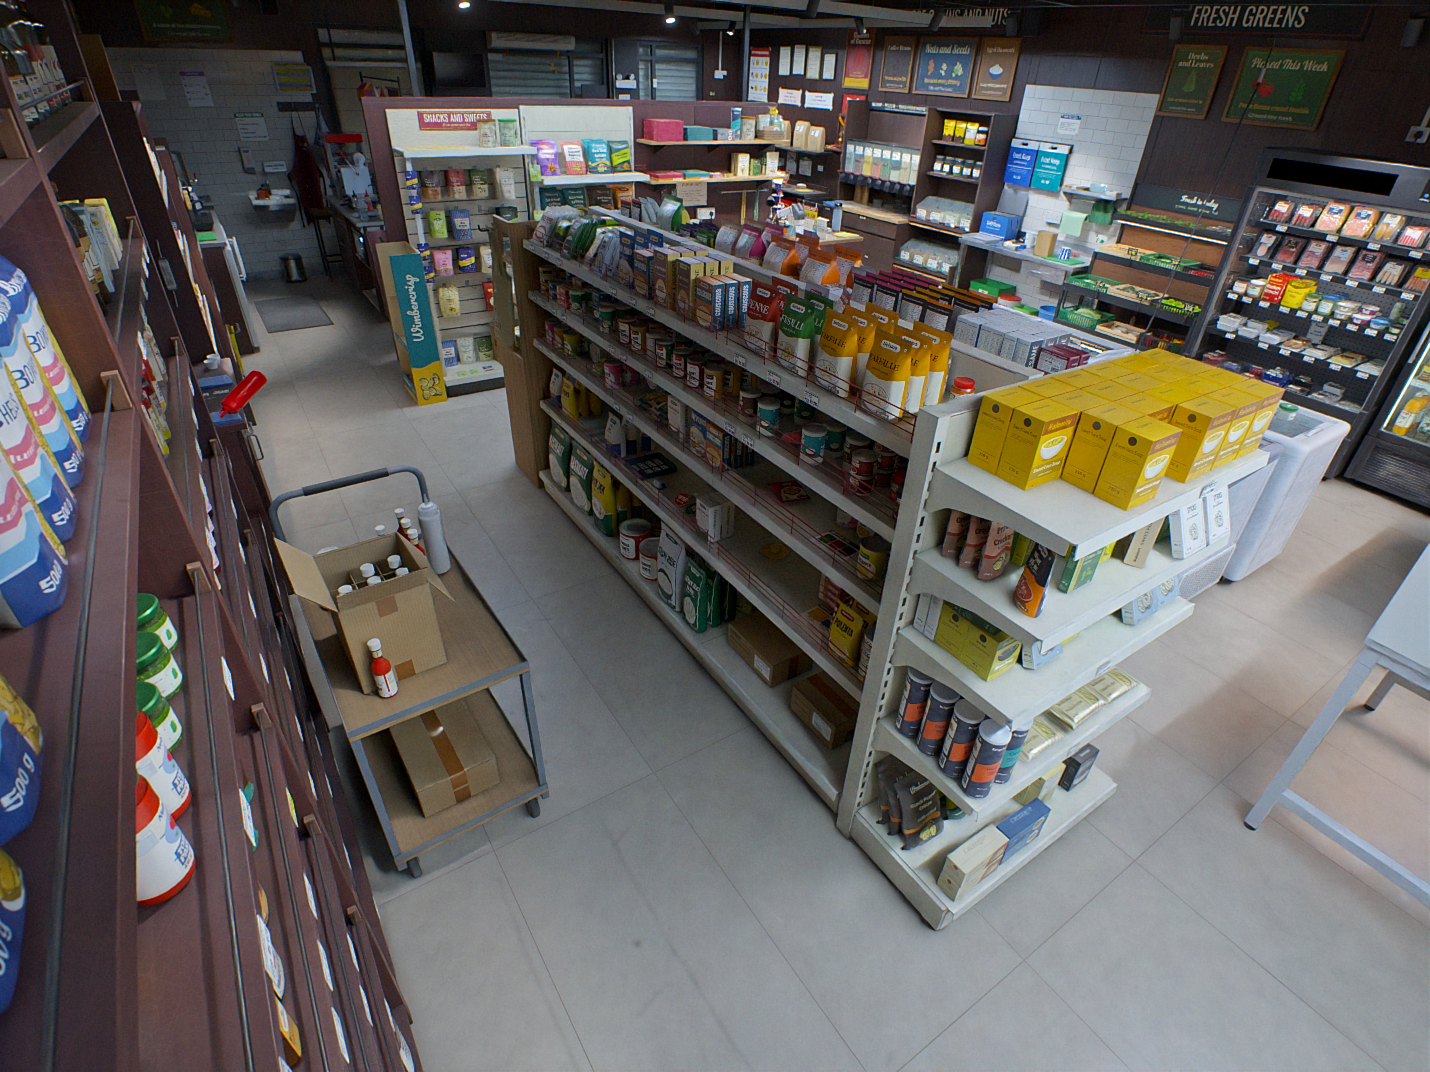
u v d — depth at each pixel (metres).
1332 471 4.828
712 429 2.630
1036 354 2.079
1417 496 4.593
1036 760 2.053
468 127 4.942
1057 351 2.044
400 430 4.940
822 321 2.091
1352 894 2.350
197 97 6.907
